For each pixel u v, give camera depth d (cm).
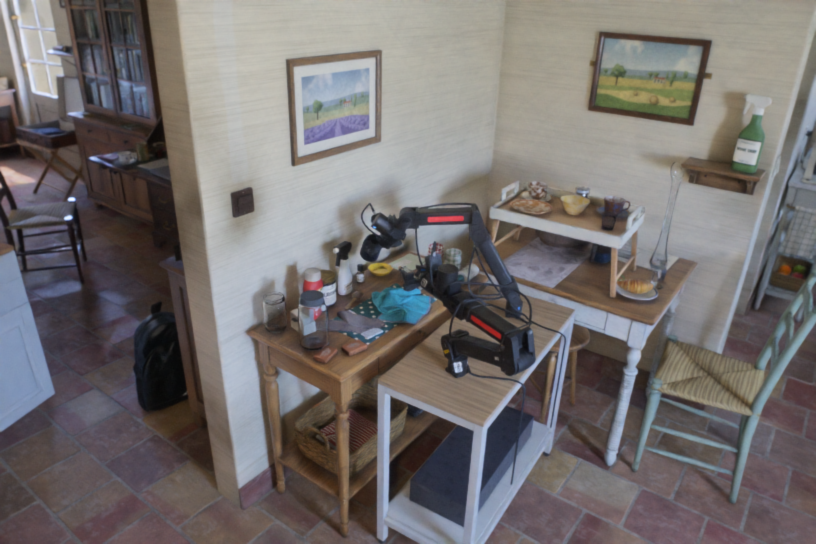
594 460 257.1
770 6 219.3
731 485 234.2
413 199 264.5
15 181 585.5
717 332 272.1
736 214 250.8
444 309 220.3
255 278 200.8
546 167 295.9
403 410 233.4
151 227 484.1
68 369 306.6
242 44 170.8
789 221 395.6
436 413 177.3
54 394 287.5
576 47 267.6
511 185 256.8
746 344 345.0
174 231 428.7
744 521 228.1
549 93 282.3
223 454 221.6
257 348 211.0
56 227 479.6
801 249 349.2
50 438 259.8
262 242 198.9
